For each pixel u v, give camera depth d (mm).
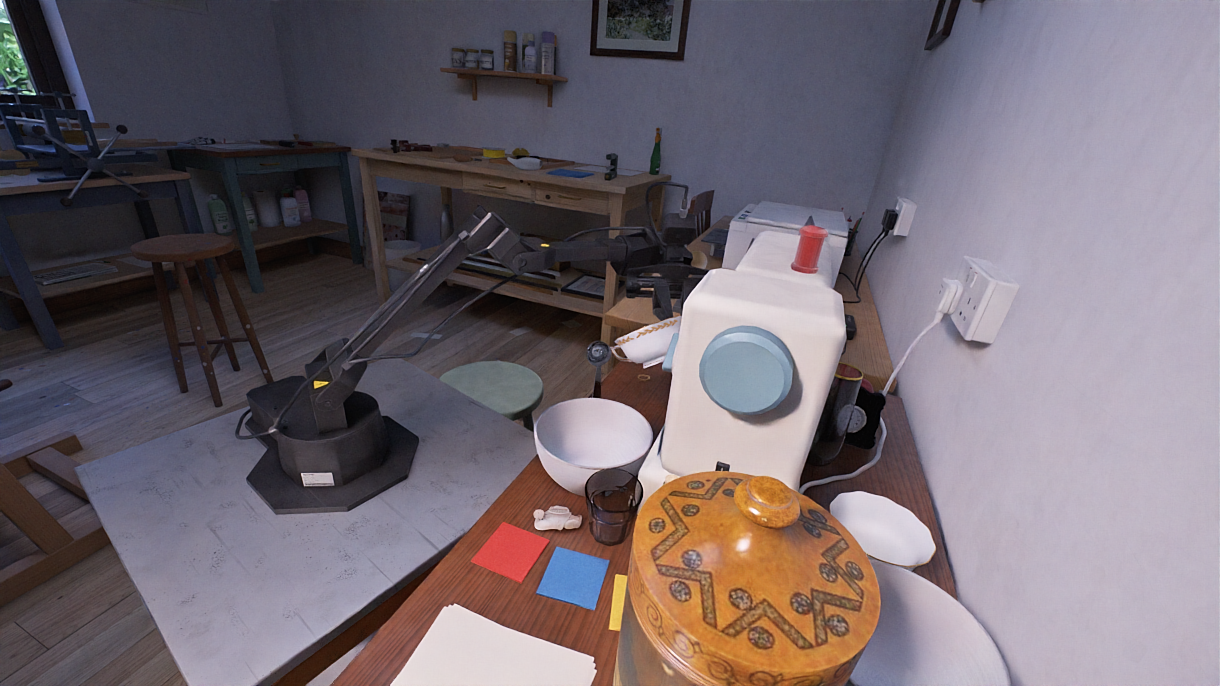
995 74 896
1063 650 375
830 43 2115
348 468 635
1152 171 411
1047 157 612
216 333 2455
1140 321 384
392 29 2858
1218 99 356
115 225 2656
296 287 3102
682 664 253
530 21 2550
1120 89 486
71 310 2550
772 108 2297
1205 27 385
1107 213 461
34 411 1780
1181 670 278
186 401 1922
